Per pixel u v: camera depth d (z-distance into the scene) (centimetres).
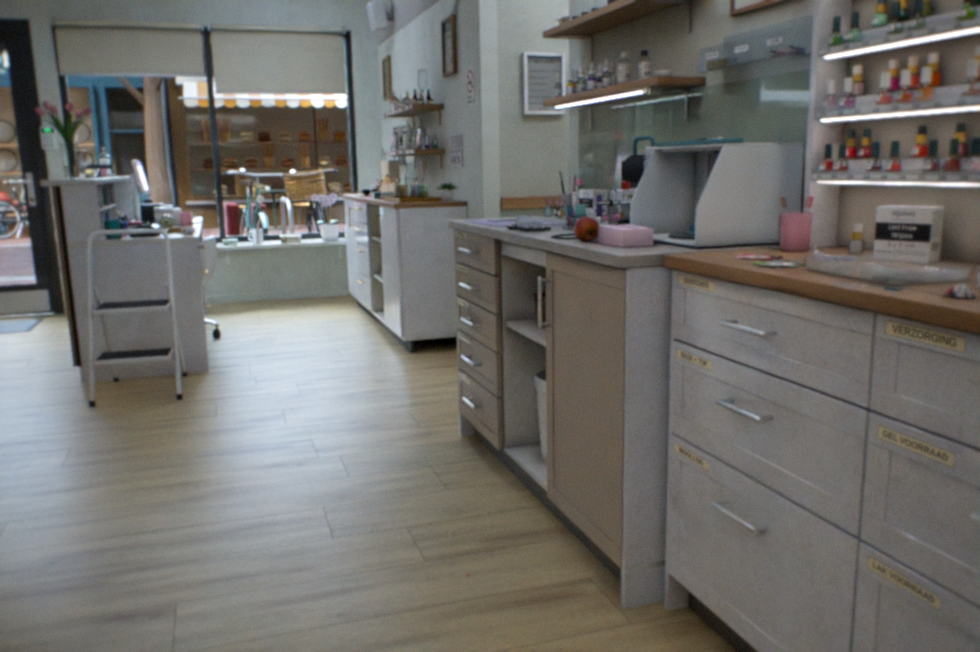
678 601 210.7
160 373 462.8
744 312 169.2
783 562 163.6
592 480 223.3
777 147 204.6
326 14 695.7
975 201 165.3
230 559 243.0
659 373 201.8
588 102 315.8
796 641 161.7
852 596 145.3
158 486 300.5
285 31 687.0
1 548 253.2
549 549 245.2
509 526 261.3
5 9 624.8
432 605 215.3
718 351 178.7
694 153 235.2
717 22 245.8
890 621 137.6
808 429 153.3
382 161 628.0
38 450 342.3
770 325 161.5
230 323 616.9
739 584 178.7
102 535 260.9
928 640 130.2
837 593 148.9
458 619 208.4
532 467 278.6
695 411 190.0
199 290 461.3
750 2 228.4
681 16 263.7
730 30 240.1
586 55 330.8
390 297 523.2
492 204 473.4
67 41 639.4
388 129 701.0
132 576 234.0
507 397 295.9
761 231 207.6
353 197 622.4
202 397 417.2
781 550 163.9
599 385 214.3
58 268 668.0
